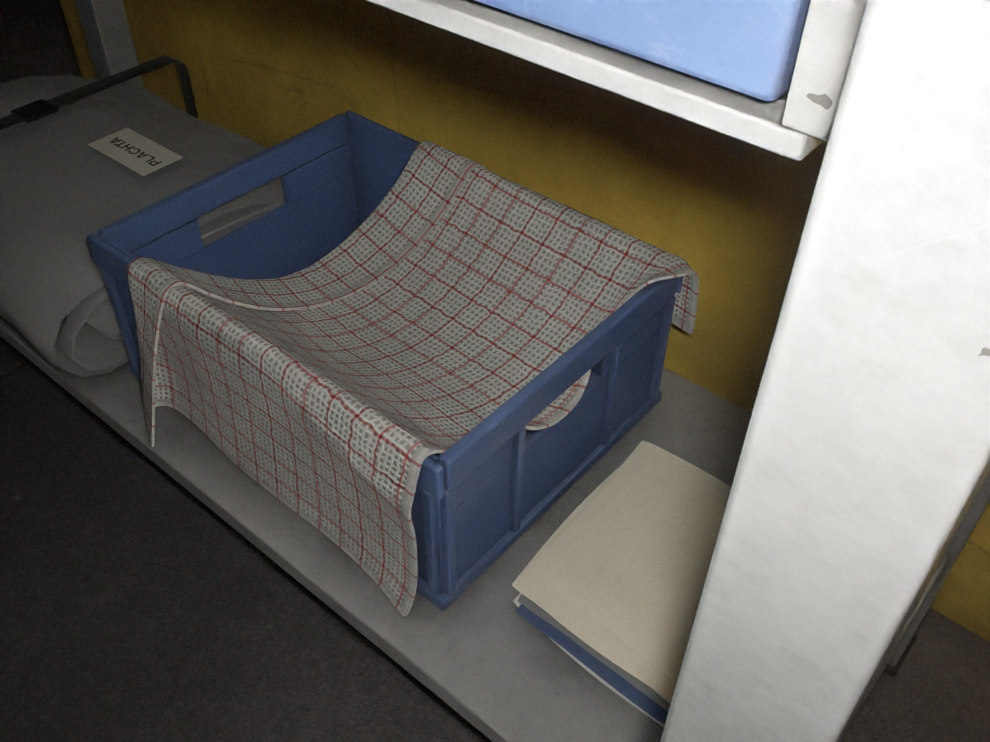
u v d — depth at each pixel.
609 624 0.663
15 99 1.101
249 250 0.927
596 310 0.786
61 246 0.891
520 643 0.701
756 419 0.202
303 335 0.770
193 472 0.819
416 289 0.853
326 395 0.647
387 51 1.043
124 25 1.271
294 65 1.167
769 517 0.215
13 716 0.840
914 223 0.156
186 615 0.920
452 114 1.027
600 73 0.207
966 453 0.172
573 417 0.748
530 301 0.812
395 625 0.711
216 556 0.972
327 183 0.971
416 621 0.713
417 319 0.829
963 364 0.164
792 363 0.188
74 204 0.949
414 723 0.842
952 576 0.902
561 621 0.667
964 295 0.157
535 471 0.737
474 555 0.718
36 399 1.137
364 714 0.848
